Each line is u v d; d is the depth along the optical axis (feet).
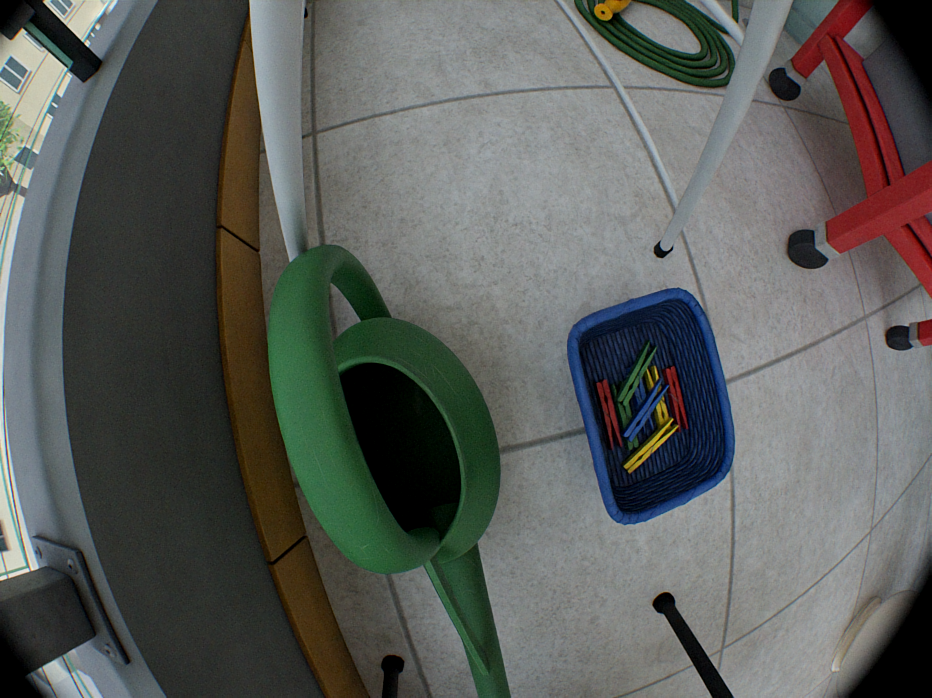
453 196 1.367
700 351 1.096
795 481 1.120
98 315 0.548
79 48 0.453
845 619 0.884
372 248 1.354
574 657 1.088
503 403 1.257
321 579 1.193
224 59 1.123
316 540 1.217
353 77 1.488
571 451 1.221
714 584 1.088
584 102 1.410
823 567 1.009
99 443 0.487
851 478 1.072
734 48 1.466
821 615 0.940
